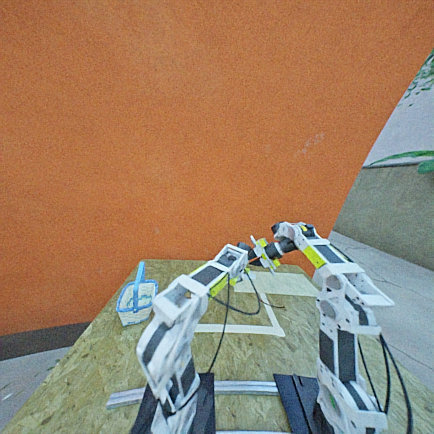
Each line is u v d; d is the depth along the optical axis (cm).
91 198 104.8
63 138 92.8
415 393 67.1
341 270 41.8
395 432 57.5
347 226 467.8
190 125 94.1
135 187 104.2
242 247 53.7
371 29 89.9
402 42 93.2
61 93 86.7
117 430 50.0
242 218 119.5
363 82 96.4
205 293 30.5
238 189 110.7
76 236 113.5
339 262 44.7
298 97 94.8
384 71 96.0
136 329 72.1
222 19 82.1
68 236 113.0
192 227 118.6
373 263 333.7
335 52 90.6
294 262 140.0
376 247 404.2
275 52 87.5
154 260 120.8
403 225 365.6
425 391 68.4
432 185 338.6
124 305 76.1
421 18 91.4
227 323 76.9
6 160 95.6
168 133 94.6
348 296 42.9
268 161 105.5
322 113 99.0
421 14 91.0
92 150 95.3
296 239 54.1
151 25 80.9
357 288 42.7
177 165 101.2
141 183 103.6
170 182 104.8
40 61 83.3
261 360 65.2
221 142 98.6
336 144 106.1
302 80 92.4
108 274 127.2
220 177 106.4
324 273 43.3
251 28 83.9
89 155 96.1
